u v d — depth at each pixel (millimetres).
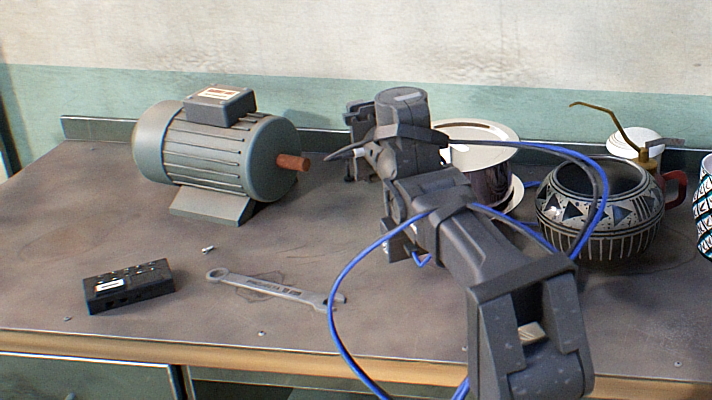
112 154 1796
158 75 1791
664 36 1643
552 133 1749
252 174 1519
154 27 1748
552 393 803
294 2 1695
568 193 1365
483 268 824
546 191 1396
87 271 1431
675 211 1603
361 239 1517
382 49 1715
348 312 1338
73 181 1696
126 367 1314
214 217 1560
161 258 1464
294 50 1736
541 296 823
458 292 1383
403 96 1011
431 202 931
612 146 1625
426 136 990
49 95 1838
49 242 1506
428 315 1332
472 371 826
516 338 789
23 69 1819
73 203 1622
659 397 1228
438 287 1395
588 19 1645
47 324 1310
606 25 1646
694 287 1397
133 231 1538
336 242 1509
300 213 1593
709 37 1634
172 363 1300
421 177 979
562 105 1722
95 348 1304
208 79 1783
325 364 1269
